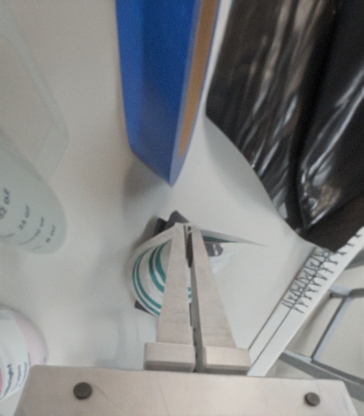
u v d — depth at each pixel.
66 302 0.375
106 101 0.317
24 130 0.322
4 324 0.316
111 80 0.315
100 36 0.310
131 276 0.305
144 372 0.090
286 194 0.344
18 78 0.315
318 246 0.373
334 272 0.387
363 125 0.330
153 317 0.390
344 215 0.342
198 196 0.342
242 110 0.310
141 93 0.235
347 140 0.334
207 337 0.113
